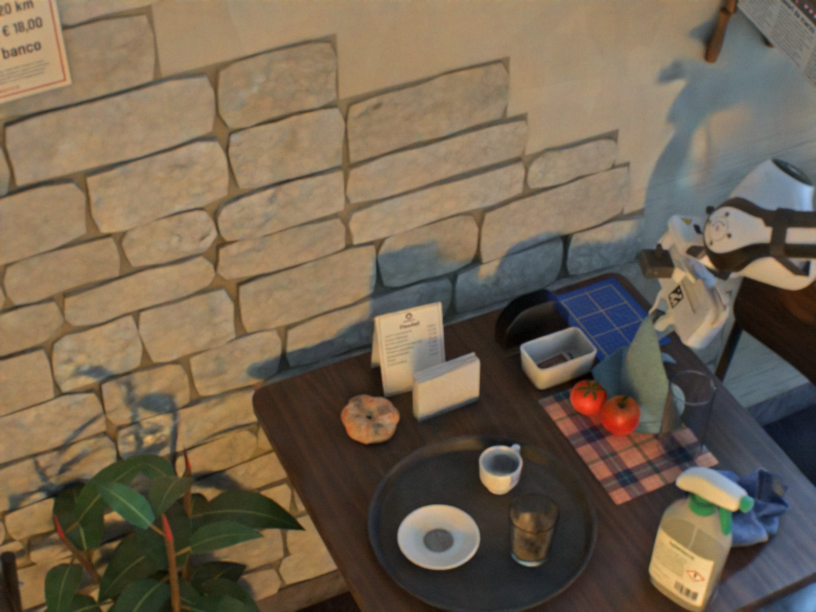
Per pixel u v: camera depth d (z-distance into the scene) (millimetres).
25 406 1945
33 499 2076
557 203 2186
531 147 2087
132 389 2022
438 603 1729
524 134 2050
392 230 2054
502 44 1922
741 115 2265
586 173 2176
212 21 1679
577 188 2185
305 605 2624
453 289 2214
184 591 1977
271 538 2432
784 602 2622
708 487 1589
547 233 2221
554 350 2098
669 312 1861
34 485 2058
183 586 1982
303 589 2584
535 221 2190
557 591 1740
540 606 1747
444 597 1755
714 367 2747
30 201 1716
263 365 2124
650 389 1954
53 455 2035
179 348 2009
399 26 1818
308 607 2629
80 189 1744
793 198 1692
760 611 2607
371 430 1960
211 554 2380
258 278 1996
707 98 2197
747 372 2823
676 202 2338
